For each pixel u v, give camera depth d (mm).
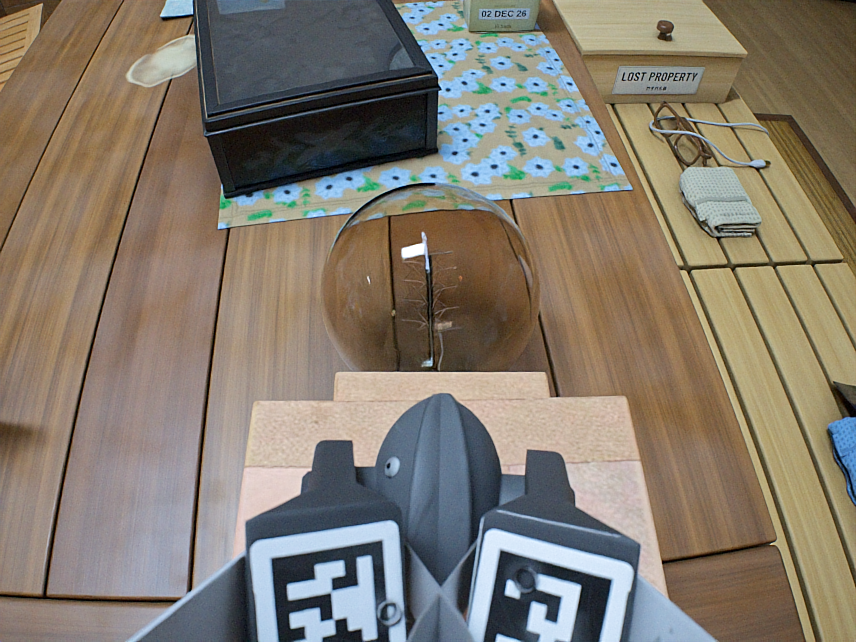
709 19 896
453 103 422
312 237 349
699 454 272
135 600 237
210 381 295
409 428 95
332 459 89
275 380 295
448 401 97
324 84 332
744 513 255
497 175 378
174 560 245
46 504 256
